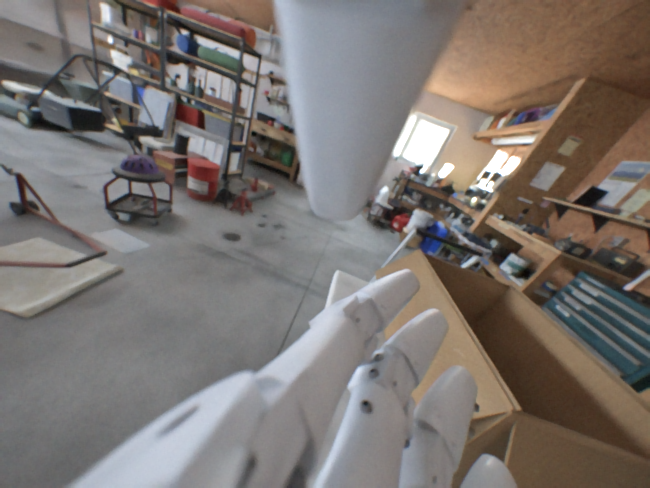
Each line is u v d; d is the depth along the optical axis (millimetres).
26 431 648
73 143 2517
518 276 2193
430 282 412
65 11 2997
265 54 4109
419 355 65
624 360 1251
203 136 2910
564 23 1575
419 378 62
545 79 2279
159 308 1120
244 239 1962
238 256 1717
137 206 1683
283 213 2817
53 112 2437
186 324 1094
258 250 1884
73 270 1137
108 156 2530
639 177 1883
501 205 2593
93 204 1674
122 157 2641
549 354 406
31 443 633
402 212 4773
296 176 4872
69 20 3061
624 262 1655
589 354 352
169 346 979
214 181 2329
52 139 2423
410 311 385
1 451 605
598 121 2131
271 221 2484
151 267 1333
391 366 58
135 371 859
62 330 897
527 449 206
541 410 388
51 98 2383
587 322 1456
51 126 2737
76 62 3283
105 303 1050
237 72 2575
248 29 2577
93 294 1069
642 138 1975
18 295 950
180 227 1793
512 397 214
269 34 3618
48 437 652
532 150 2327
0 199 1403
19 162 1829
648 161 1868
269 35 3624
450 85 3260
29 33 2788
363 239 2973
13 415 666
